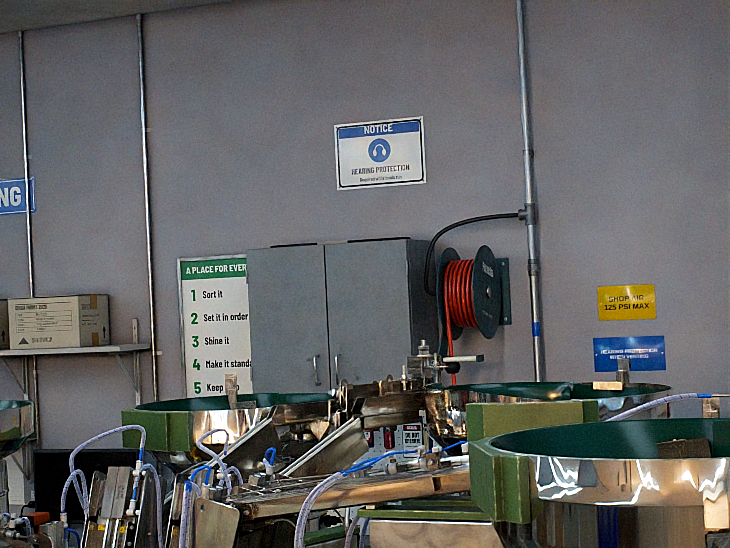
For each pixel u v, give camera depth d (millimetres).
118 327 5619
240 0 5413
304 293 4977
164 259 5539
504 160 5008
